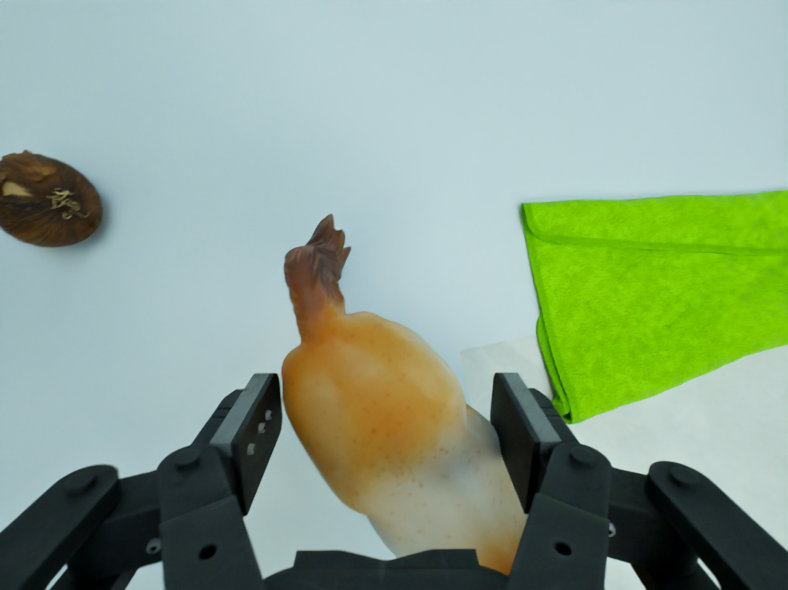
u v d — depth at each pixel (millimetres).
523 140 255
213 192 244
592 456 88
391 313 239
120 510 81
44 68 250
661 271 243
